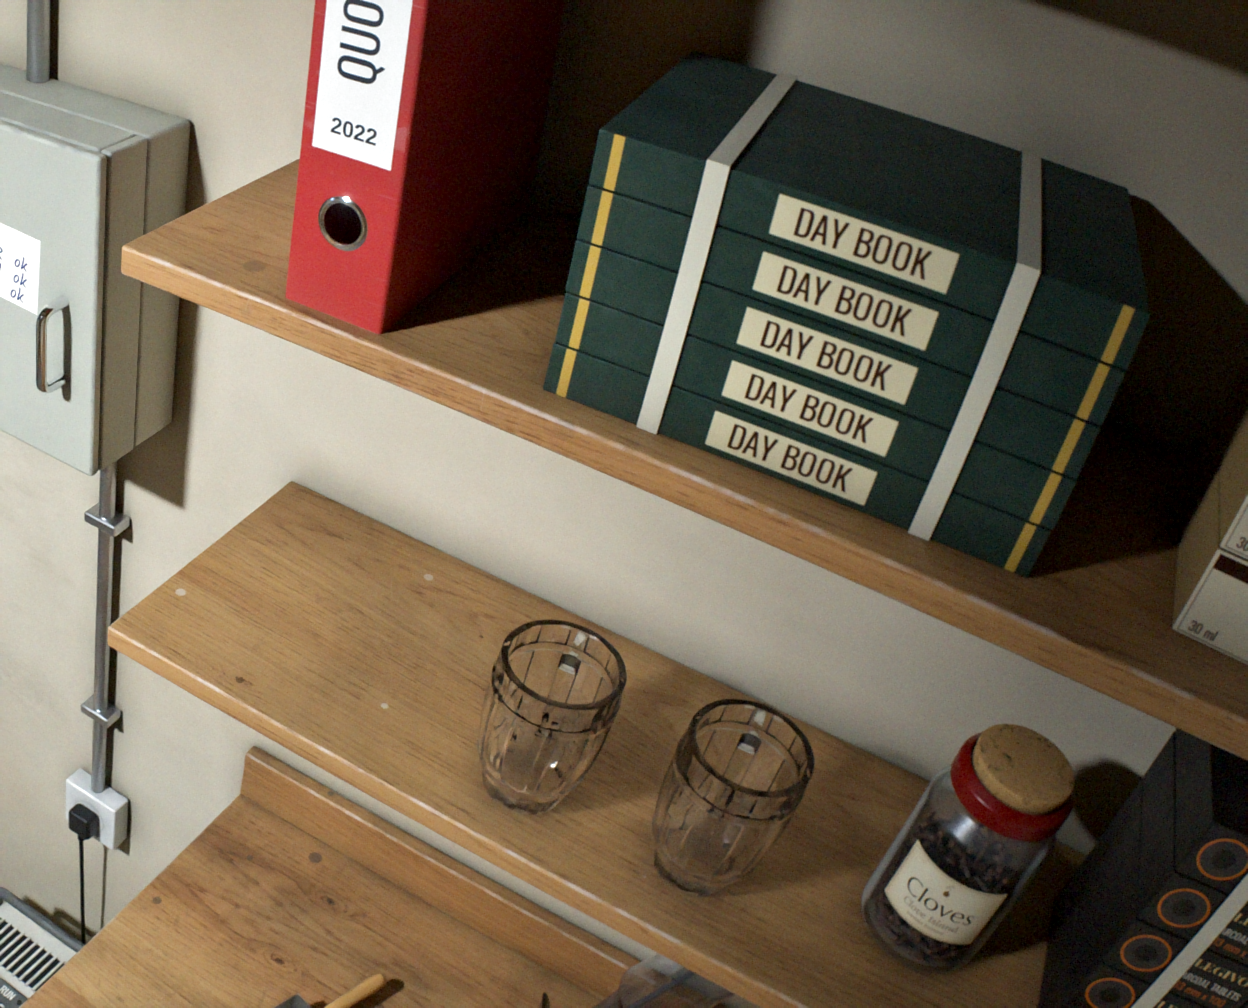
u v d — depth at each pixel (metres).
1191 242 0.638
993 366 0.549
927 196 0.588
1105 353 0.512
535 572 1.079
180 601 1.067
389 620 1.053
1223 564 0.513
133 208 1.096
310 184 0.750
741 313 0.624
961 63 0.696
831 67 0.754
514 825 0.871
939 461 0.585
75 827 1.643
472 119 0.766
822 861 0.833
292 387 1.173
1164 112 0.622
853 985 0.743
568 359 0.699
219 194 1.134
